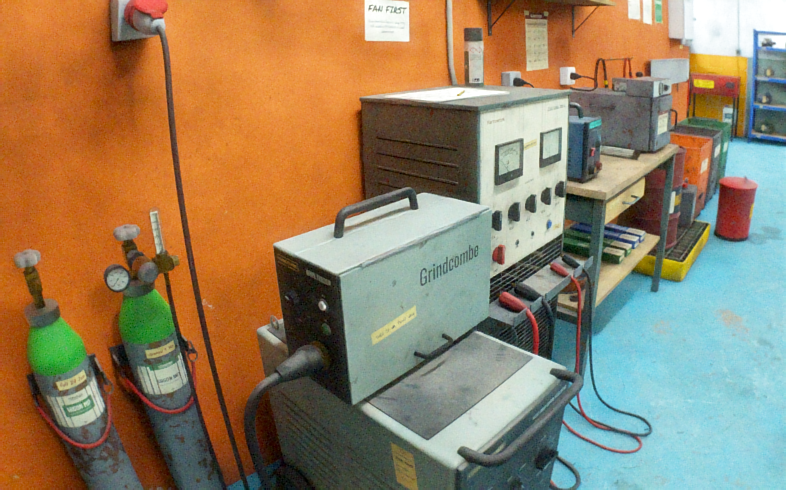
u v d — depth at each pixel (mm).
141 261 892
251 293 1331
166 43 841
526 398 901
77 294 979
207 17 1134
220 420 1291
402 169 1411
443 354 1067
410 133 1363
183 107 1127
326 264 848
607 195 1602
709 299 2288
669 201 2323
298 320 935
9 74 818
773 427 1315
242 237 1292
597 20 2671
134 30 954
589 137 1657
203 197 1197
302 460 1186
